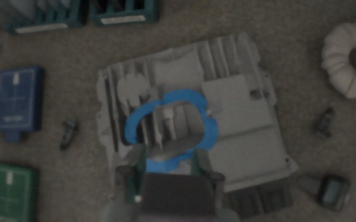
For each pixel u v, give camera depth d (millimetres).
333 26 377
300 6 389
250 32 387
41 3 395
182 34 397
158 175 136
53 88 397
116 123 335
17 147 380
